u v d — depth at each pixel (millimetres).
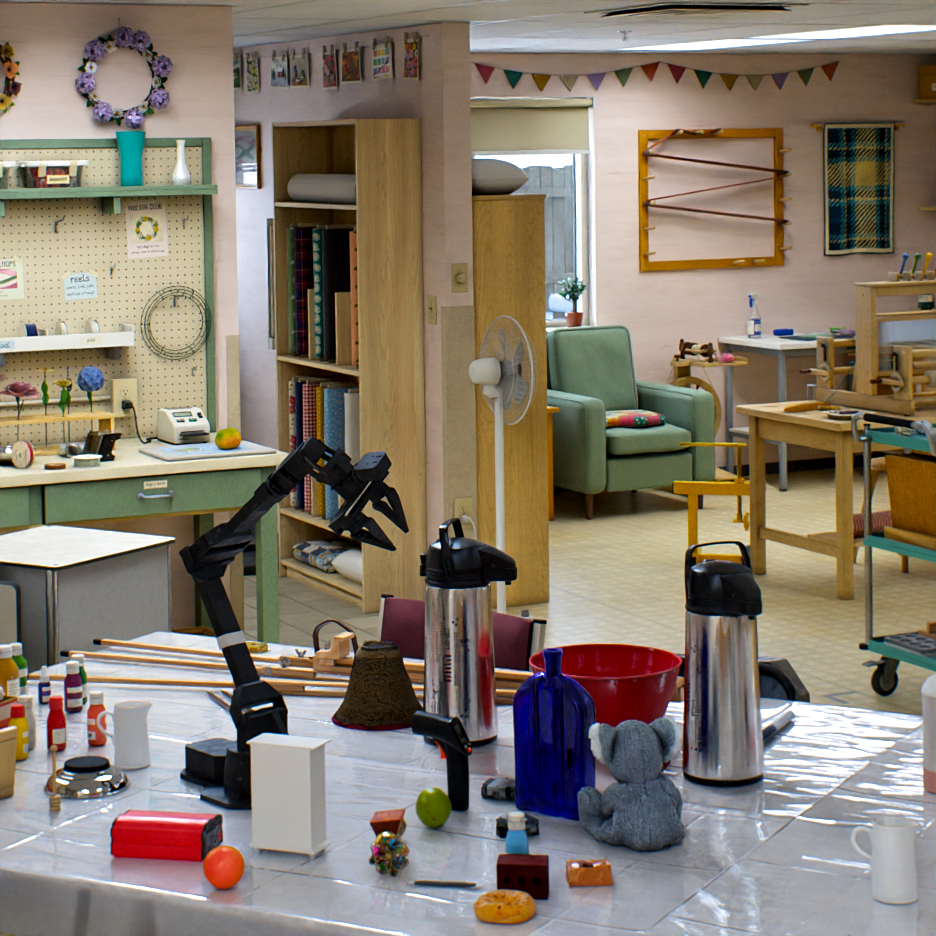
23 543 5772
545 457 9320
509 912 3301
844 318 13068
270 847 3641
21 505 6841
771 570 9994
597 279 12358
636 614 9097
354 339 9267
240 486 7142
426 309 9227
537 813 3852
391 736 4362
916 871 3533
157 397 7678
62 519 6897
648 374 12519
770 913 3347
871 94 13090
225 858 3462
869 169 13074
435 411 9185
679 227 12570
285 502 9970
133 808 3916
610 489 11387
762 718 4465
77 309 7546
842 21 9456
